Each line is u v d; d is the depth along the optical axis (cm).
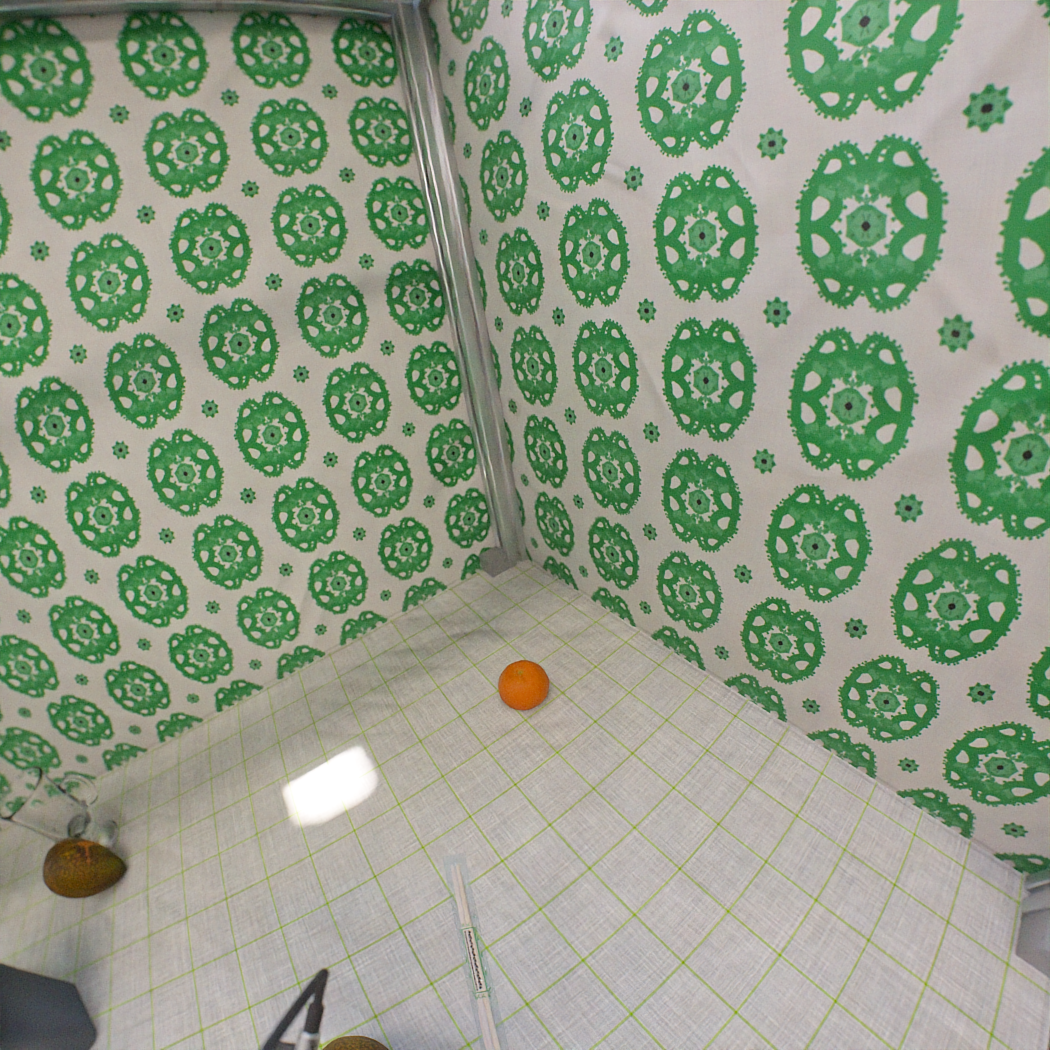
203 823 34.9
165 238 26.4
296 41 22.3
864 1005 13.4
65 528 30.3
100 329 26.2
